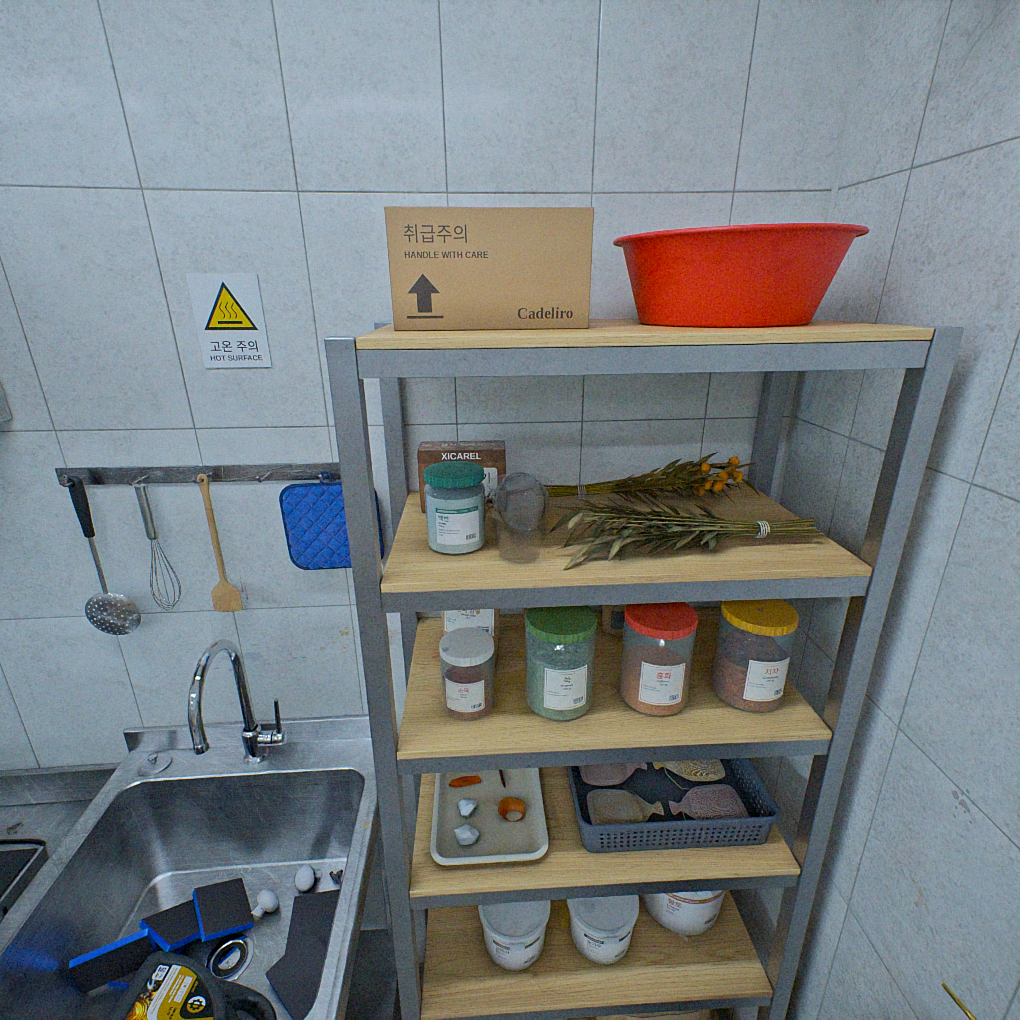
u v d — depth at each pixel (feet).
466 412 3.638
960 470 2.508
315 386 3.524
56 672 4.137
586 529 2.973
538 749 2.978
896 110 2.843
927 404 2.420
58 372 3.411
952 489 2.550
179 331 3.368
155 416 3.533
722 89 3.100
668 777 4.022
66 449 3.576
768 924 4.358
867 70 3.043
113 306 3.301
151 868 4.297
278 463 3.666
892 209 2.872
